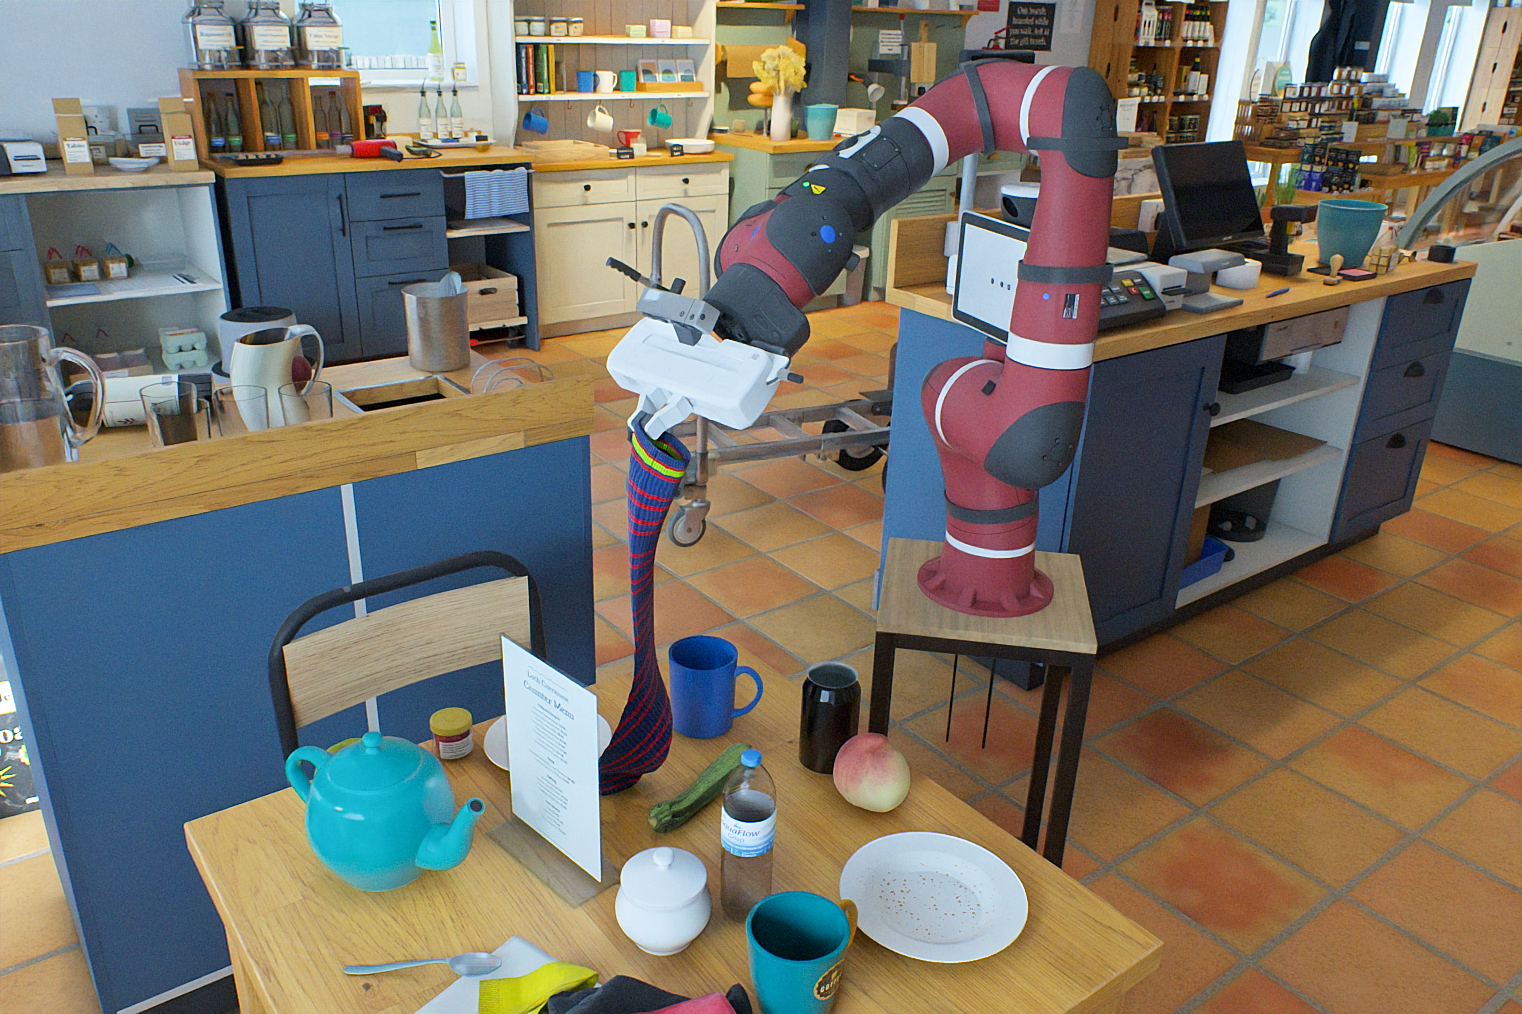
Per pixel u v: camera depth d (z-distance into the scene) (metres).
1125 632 2.980
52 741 1.611
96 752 1.652
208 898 1.832
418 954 1.070
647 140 6.140
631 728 1.240
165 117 4.317
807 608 3.291
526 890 1.151
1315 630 3.266
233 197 4.563
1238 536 3.499
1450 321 3.546
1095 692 2.931
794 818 1.266
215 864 1.171
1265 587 3.504
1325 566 3.653
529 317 5.567
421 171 4.970
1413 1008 2.020
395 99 5.321
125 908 1.755
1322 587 3.516
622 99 5.977
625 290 5.934
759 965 0.972
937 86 1.461
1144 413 2.718
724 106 6.346
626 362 1.201
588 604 2.092
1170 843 2.404
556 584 2.035
